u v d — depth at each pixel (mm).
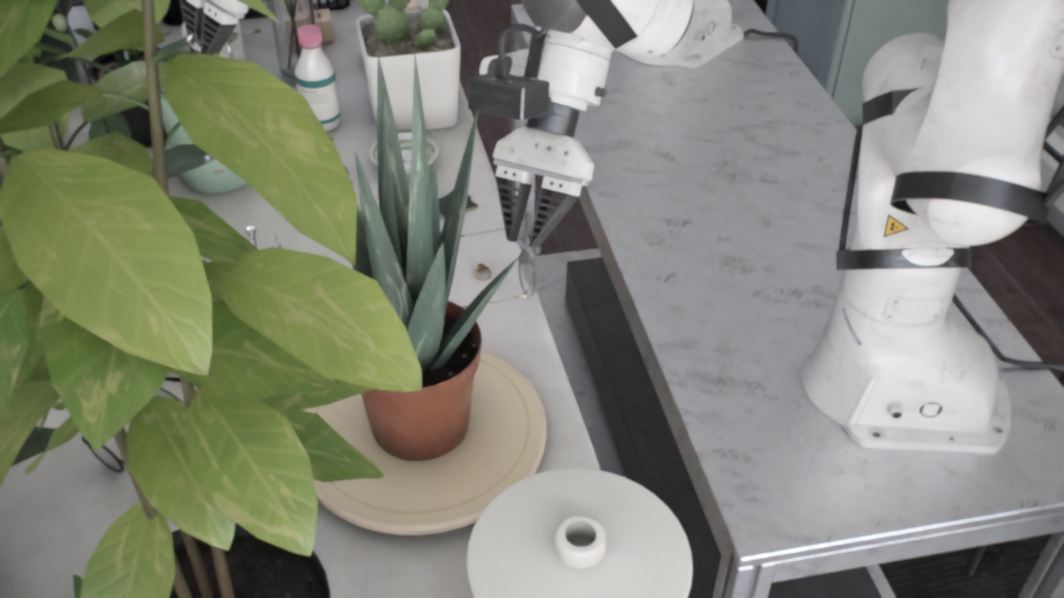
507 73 1027
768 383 1197
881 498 1076
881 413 1128
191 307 456
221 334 583
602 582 716
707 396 1181
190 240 463
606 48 1074
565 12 943
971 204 876
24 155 474
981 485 1090
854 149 1096
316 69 1493
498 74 1027
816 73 2917
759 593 1067
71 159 474
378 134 896
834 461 1112
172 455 615
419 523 997
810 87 1695
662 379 1216
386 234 873
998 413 1153
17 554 999
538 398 1121
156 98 509
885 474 1099
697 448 1124
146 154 594
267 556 821
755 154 1548
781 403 1174
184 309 456
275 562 818
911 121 932
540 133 1102
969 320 1218
